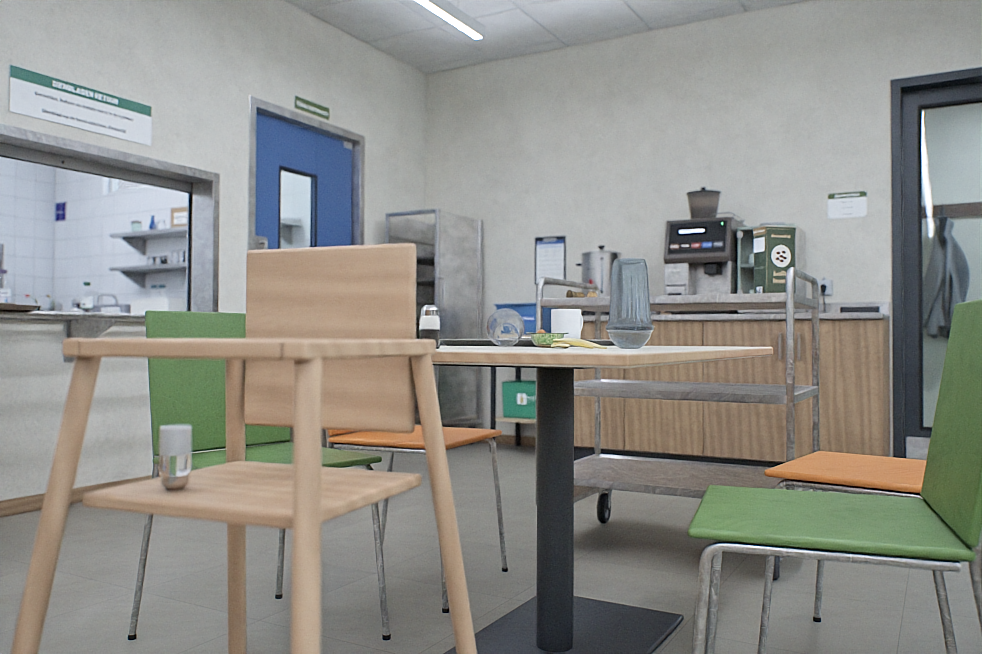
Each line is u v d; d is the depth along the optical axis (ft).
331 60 17.071
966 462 3.994
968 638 6.685
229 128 14.614
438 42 18.015
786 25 15.919
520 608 7.207
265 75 15.401
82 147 12.088
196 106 13.970
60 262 27.659
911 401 14.996
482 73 19.389
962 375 4.387
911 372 15.006
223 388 7.043
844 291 15.298
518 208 18.828
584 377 15.727
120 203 26.109
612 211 17.663
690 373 14.690
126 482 12.698
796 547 3.992
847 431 13.364
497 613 7.245
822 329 13.588
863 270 15.141
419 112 19.936
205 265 14.320
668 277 15.245
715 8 16.165
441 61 19.249
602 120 17.822
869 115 15.143
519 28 17.183
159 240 25.121
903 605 7.511
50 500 3.218
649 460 10.816
